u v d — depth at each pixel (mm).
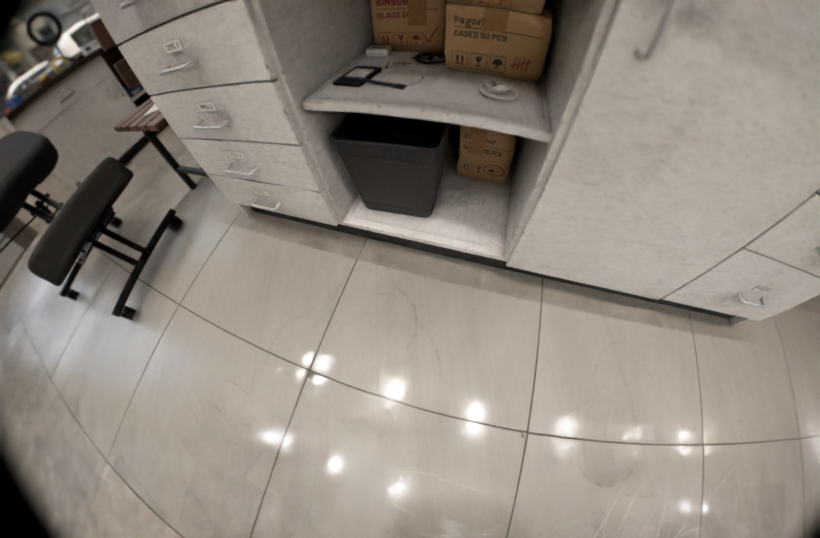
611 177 372
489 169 797
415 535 420
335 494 463
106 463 386
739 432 466
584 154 356
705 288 515
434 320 711
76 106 760
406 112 424
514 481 486
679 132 271
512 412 578
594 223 467
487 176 824
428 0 483
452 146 947
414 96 444
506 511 448
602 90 271
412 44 581
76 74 697
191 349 626
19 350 482
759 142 223
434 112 412
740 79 183
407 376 628
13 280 670
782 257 342
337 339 675
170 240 850
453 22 433
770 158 228
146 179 1088
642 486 442
